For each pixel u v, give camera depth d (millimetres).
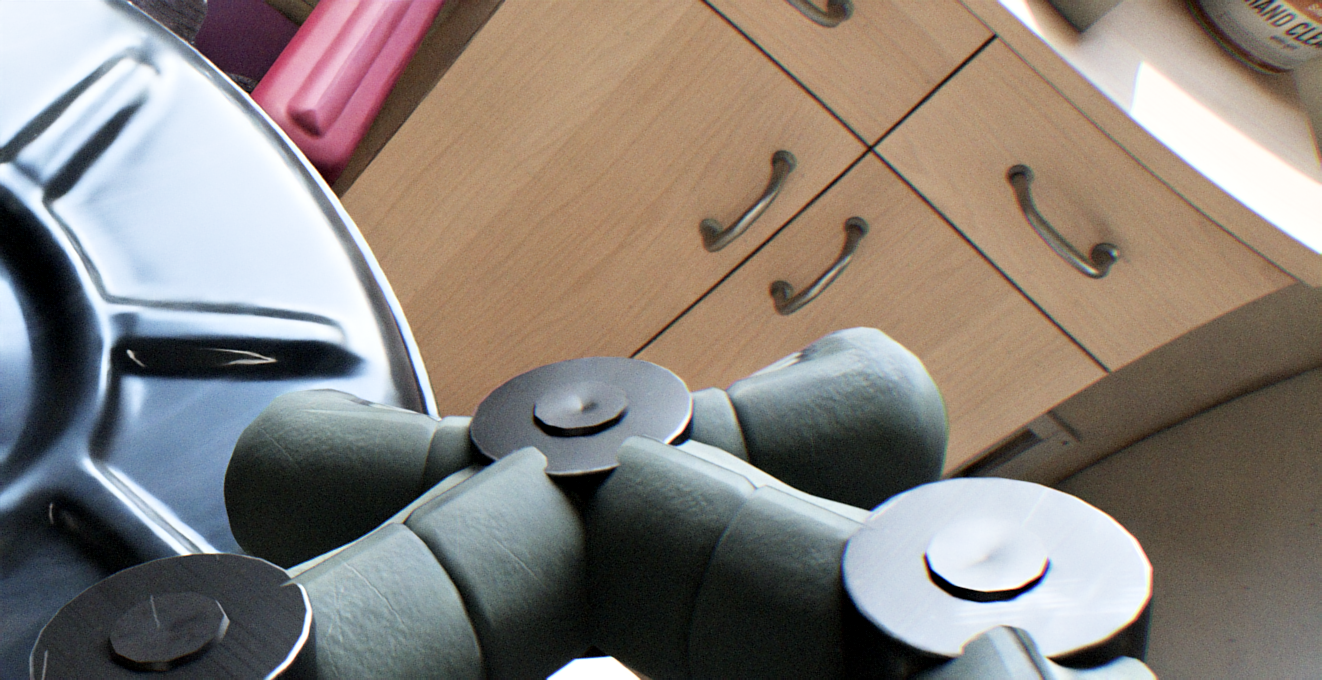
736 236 1037
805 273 1068
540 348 1276
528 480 93
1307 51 930
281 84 708
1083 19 852
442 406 1388
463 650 88
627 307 1193
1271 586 1063
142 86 447
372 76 732
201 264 423
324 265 441
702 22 990
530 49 1090
